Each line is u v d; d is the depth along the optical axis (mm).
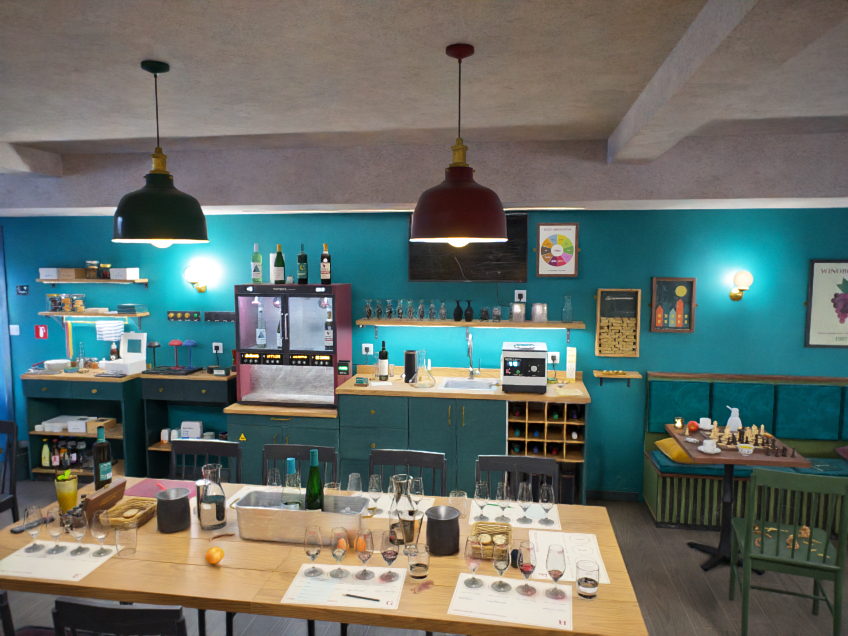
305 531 2316
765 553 2897
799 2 1364
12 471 3612
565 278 4597
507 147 3838
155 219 2214
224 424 5152
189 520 2475
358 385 4422
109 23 1911
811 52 2174
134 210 2215
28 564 2169
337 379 4468
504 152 3844
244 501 2439
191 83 2565
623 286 4536
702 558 3788
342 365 4450
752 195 3641
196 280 4928
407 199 3968
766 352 4423
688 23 1907
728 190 3659
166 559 2207
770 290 4379
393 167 3963
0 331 5412
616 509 4527
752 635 3013
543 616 1857
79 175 4319
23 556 2227
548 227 4573
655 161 3708
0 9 1804
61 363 5154
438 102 2873
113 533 2416
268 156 4088
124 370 4949
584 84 2575
